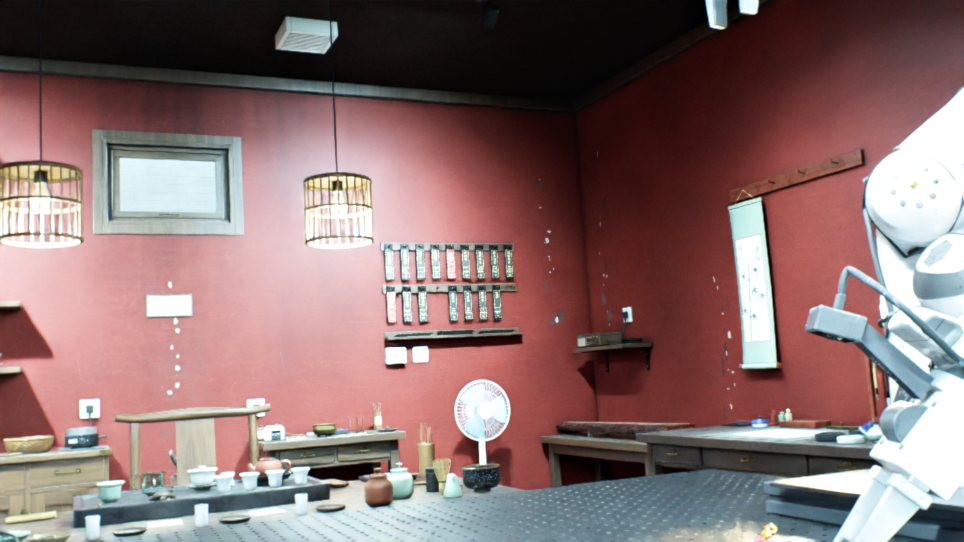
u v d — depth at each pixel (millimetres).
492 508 1372
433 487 2873
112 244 4497
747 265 4213
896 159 1016
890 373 817
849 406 3724
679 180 4750
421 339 5099
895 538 977
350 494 2937
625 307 5219
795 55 3988
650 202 4988
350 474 4834
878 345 810
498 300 5300
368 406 4923
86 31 4148
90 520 2322
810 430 3578
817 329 813
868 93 3626
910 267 1109
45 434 4266
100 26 4101
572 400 5443
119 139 4576
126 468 4390
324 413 4820
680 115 4739
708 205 4536
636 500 1365
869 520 782
